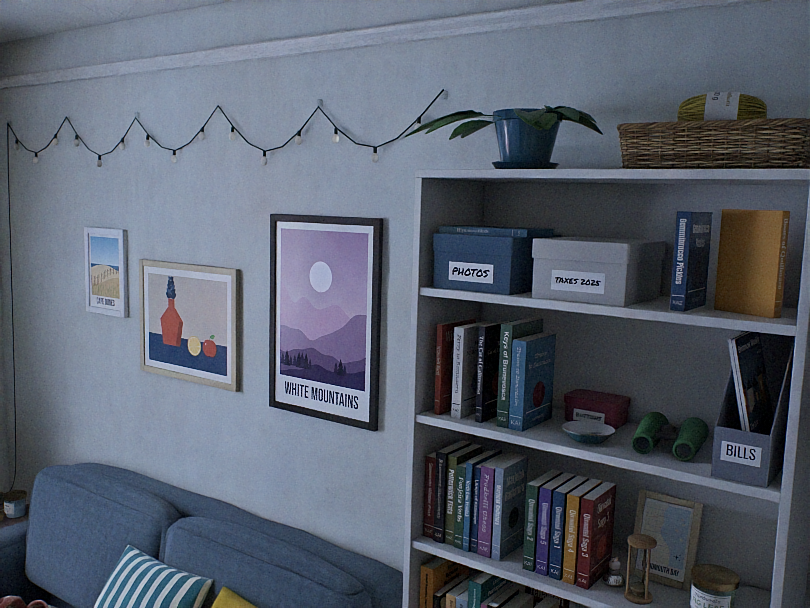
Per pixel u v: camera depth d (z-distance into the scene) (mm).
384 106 2145
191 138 2615
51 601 2961
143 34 2711
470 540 1788
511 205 1913
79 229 3037
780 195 1565
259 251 2476
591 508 1605
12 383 3436
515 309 1932
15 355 3400
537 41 1869
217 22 2494
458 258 1715
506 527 1758
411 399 1800
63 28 2929
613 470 1821
